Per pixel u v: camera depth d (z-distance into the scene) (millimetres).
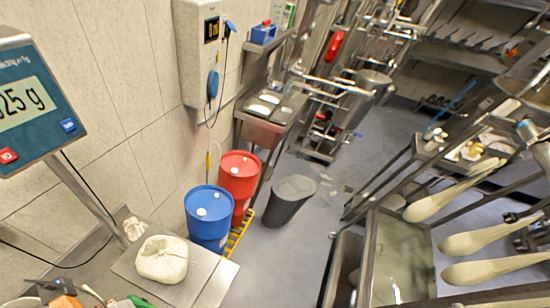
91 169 585
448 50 3054
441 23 3061
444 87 3560
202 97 758
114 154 633
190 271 632
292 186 1579
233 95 1201
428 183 1668
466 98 3546
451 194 1005
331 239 1973
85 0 397
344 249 1705
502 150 1586
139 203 871
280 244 1878
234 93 1200
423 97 3754
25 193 462
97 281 657
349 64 2128
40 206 506
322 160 2680
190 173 1179
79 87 459
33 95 279
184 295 590
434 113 3881
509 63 2111
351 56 2064
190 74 695
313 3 1328
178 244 583
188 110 871
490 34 2949
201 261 654
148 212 970
